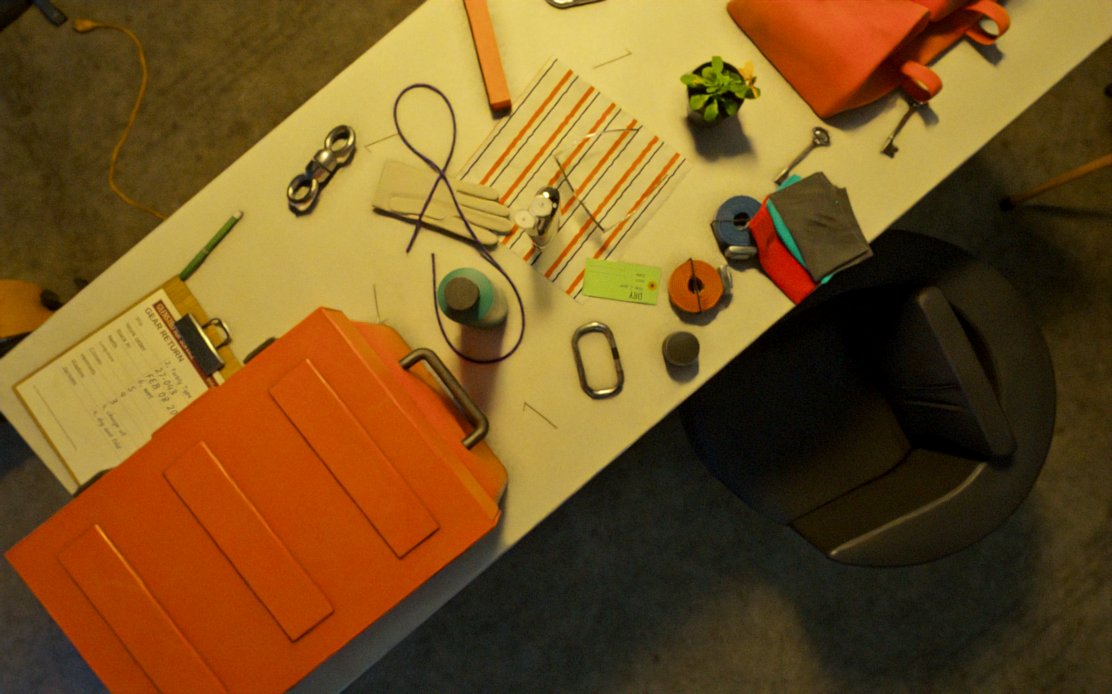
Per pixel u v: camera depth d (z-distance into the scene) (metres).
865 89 0.900
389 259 0.955
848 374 1.432
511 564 1.860
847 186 0.952
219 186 0.958
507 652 1.855
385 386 0.698
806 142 0.954
